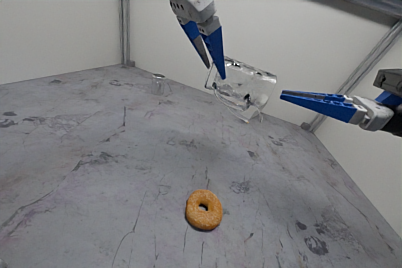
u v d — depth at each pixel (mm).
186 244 280
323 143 846
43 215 256
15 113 417
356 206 500
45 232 240
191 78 985
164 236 281
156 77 707
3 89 481
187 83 1009
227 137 624
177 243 277
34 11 510
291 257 313
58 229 247
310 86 855
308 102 272
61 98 527
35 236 233
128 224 280
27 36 515
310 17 705
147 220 294
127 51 971
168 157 443
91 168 349
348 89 795
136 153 422
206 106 822
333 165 683
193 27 294
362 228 430
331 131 822
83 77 697
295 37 755
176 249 270
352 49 731
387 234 438
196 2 201
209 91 1004
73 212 271
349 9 663
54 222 253
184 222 310
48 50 588
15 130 374
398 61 620
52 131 402
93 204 291
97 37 769
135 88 756
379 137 588
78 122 456
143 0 818
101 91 641
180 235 289
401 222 450
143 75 938
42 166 322
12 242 222
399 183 485
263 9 727
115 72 852
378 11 642
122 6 829
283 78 864
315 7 684
